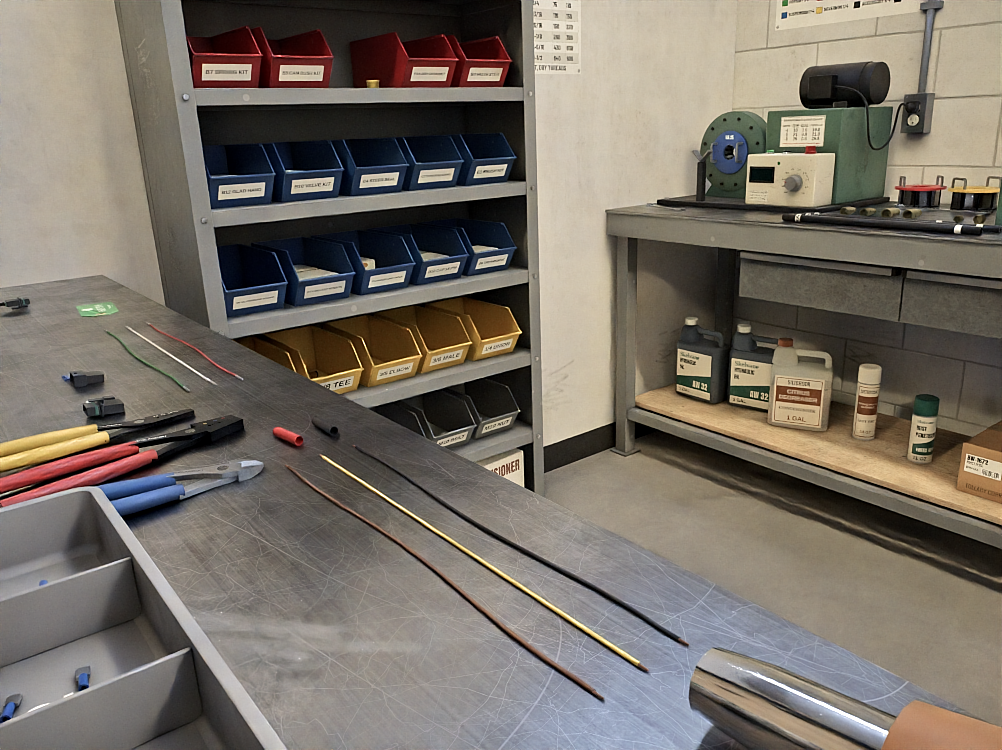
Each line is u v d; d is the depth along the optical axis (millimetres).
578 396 2862
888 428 2586
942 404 2653
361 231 2123
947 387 2628
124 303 1461
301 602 506
